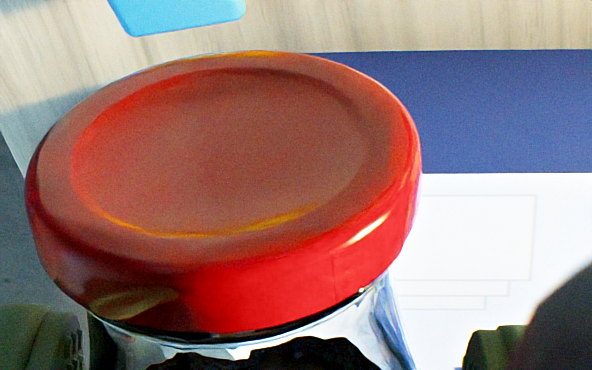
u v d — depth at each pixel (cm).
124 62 53.3
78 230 14.3
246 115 15.5
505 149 45.5
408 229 14.1
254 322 13.6
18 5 51.7
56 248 14.4
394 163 14.0
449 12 47.2
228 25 50.3
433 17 47.6
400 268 51.0
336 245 13.3
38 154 15.7
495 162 45.3
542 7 45.8
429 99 47.7
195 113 15.7
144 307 13.8
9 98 56.6
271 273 13.2
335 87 15.5
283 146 14.8
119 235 14.1
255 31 50.3
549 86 46.5
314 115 15.2
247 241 13.5
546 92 46.4
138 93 16.3
